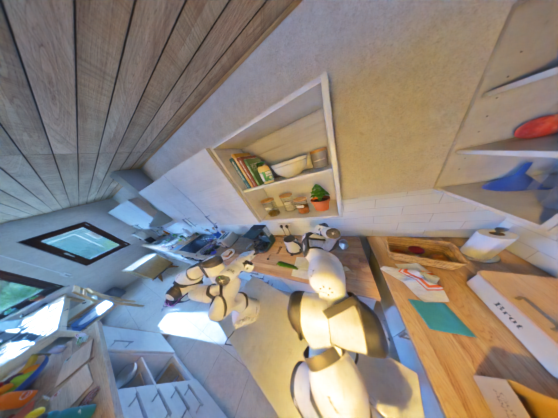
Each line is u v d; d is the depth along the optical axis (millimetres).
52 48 327
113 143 818
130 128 730
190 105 707
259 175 752
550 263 521
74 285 2090
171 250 2120
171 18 345
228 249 1521
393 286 657
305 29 435
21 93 398
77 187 1400
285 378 514
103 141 765
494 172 522
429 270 674
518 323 405
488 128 448
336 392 189
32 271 1963
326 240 575
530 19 311
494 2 317
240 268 597
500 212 394
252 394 905
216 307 584
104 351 824
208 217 1167
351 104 529
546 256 528
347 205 886
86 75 408
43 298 1984
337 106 547
